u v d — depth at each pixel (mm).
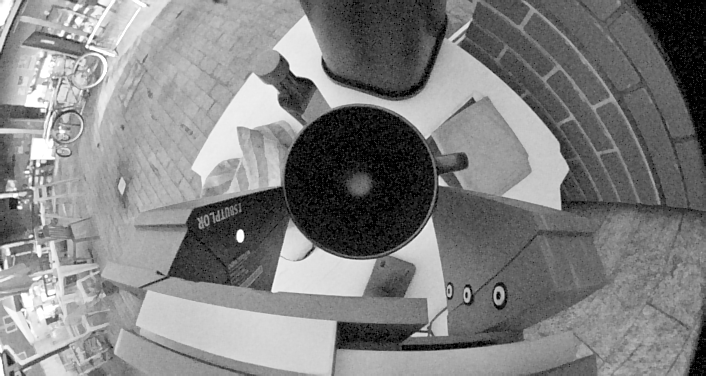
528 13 137
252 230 87
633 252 140
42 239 3278
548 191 278
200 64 1333
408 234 118
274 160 378
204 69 1327
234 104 449
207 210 59
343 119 118
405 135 113
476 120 298
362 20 182
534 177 286
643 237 119
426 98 331
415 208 129
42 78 1925
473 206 68
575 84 165
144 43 1563
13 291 1108
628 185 150
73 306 3975
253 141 366
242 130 351
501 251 50
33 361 1539
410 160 133
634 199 144
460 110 306
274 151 370
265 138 365
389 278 393
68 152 2754
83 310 1978
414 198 135
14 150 2651
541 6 103
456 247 83
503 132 286
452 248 88
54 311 1948
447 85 313
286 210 128
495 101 287
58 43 1073
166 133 1525
